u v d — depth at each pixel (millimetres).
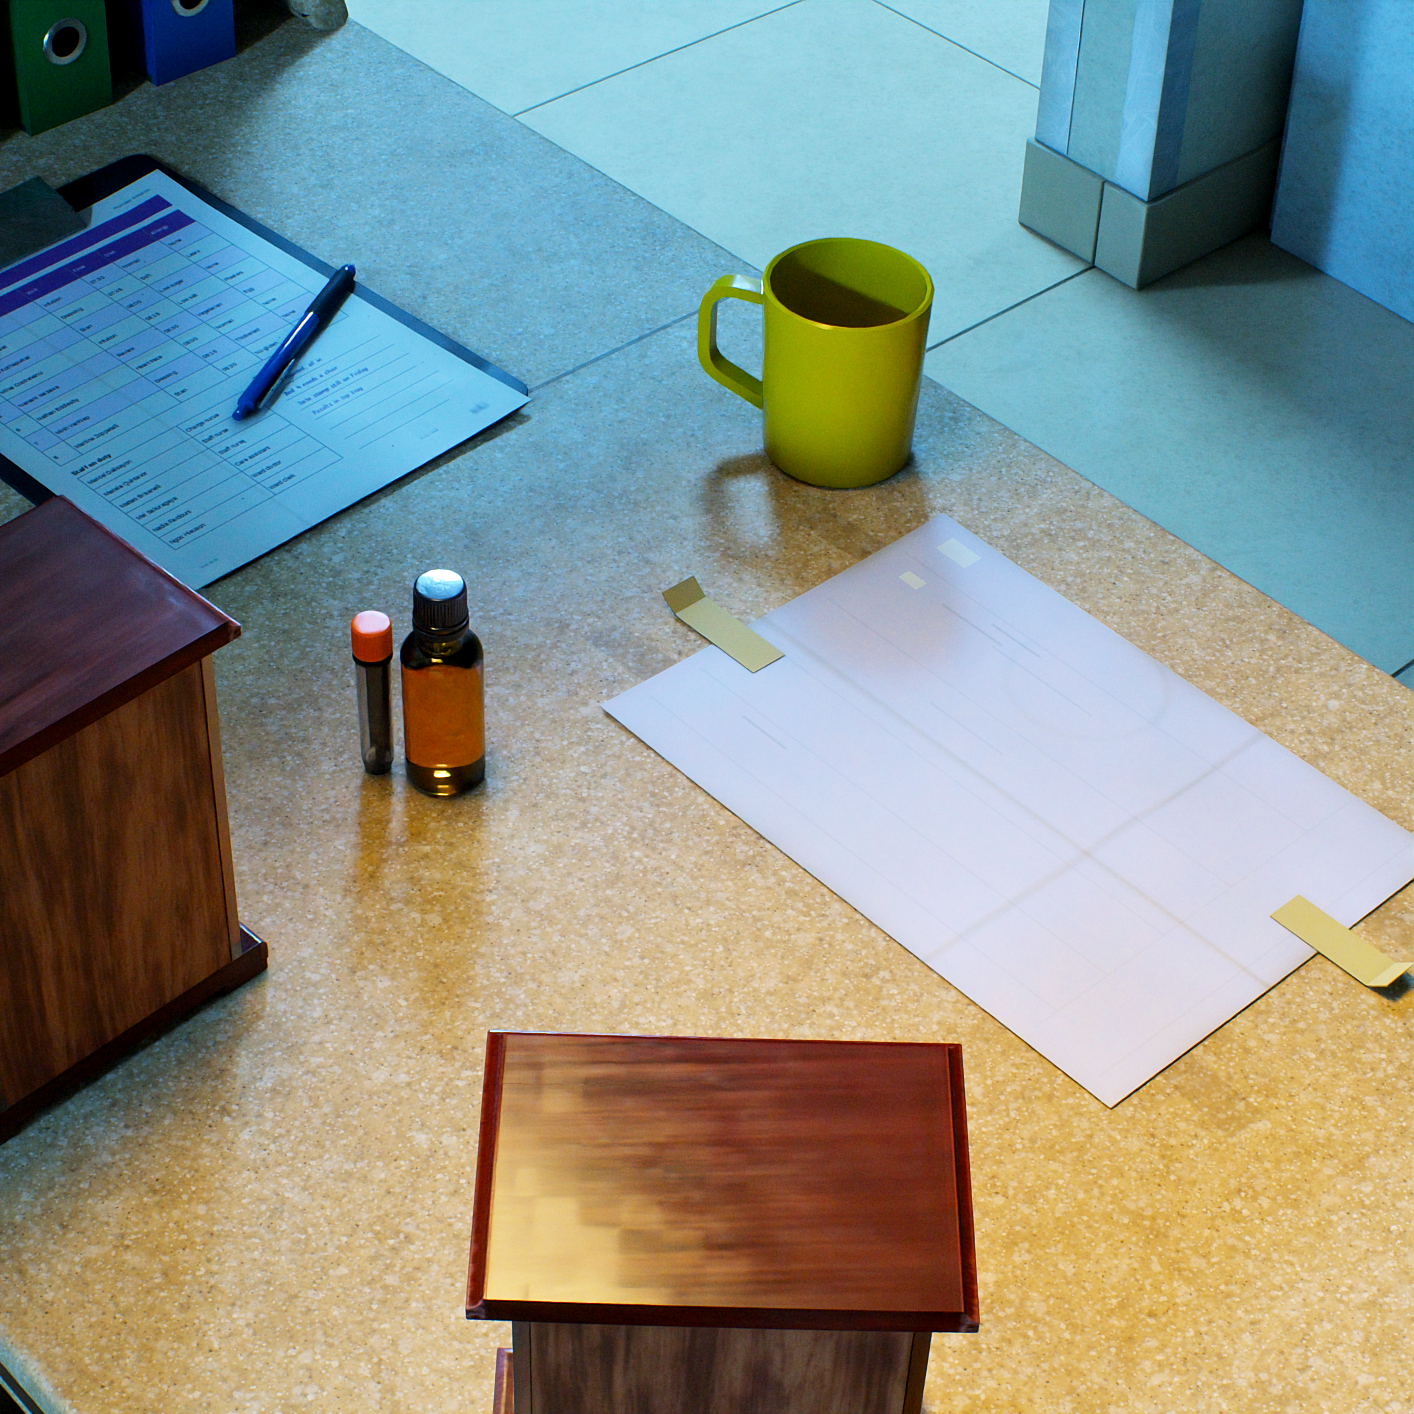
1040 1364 1030
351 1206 1073
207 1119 1100
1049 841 1228
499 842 1218
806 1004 1156
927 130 3198
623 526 1377
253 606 1325
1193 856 1224
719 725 1274
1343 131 2913
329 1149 1092
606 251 1552
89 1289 1038
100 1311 1031
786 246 3010
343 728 1266
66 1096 1106
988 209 3080
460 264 1538
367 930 1178
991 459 1427
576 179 1605
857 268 1405
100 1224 1061
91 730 1013
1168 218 2943
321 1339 1027
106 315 1488
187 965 1117
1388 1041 1151
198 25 1668
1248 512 2705
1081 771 1261
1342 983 1174
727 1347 838
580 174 1609
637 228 1570
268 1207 1070
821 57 3312
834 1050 897
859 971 1171
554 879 1203
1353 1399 1021
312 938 1173
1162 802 1248
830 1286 830
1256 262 3027
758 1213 849
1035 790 1251
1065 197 2990
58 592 1046
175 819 1070
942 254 3010
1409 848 1231
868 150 3160
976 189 3109
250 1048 1128
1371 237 2947
